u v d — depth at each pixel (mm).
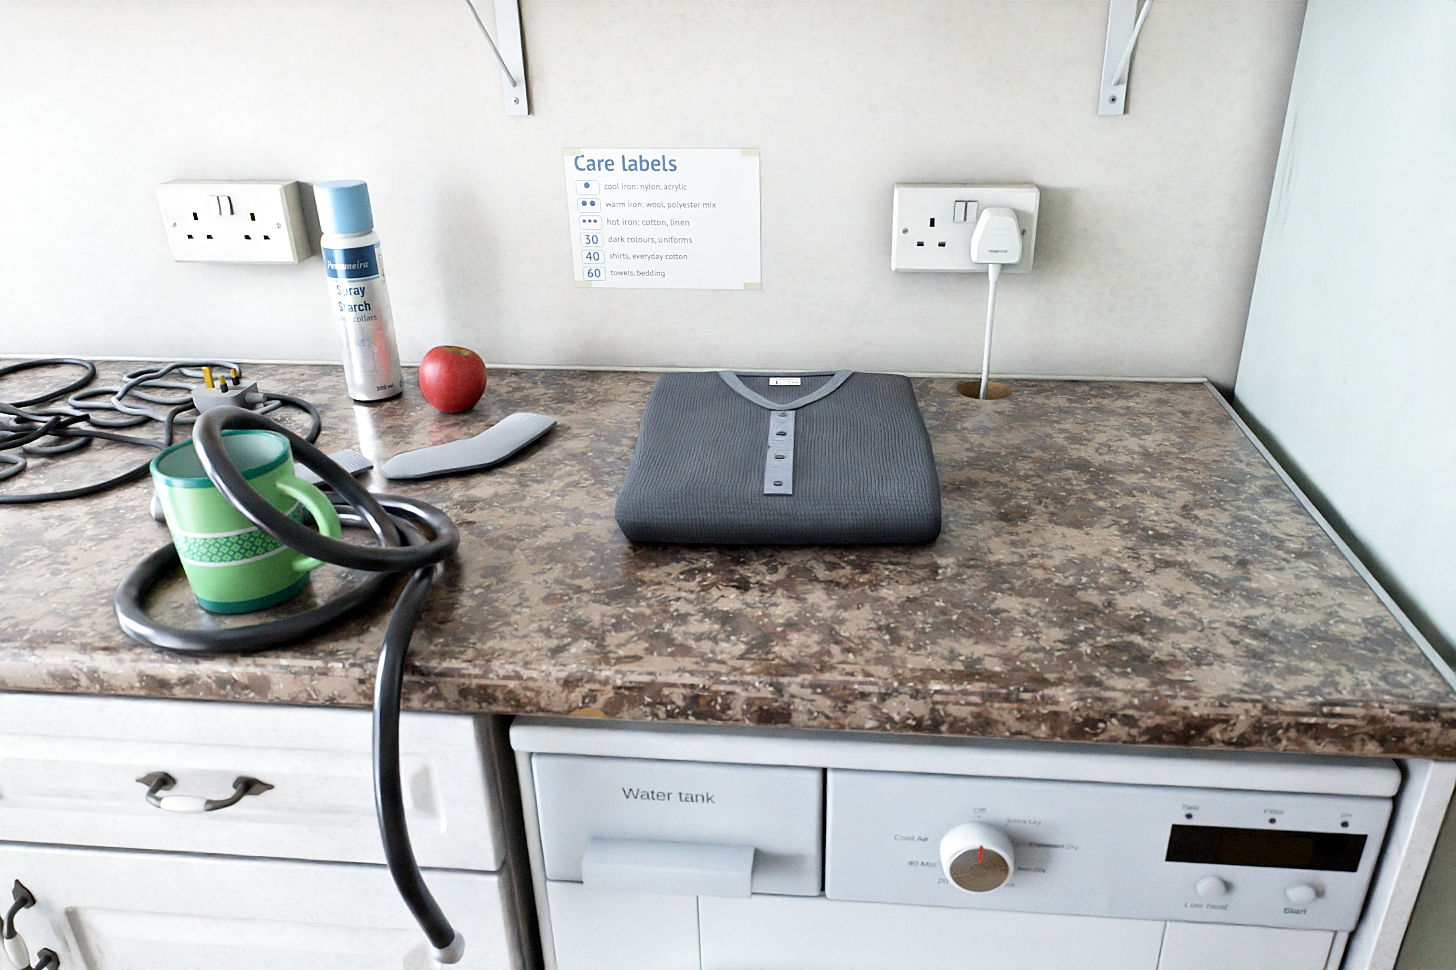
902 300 1179
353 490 851
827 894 781
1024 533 865
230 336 1271
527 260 1199
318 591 794
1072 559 826
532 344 1241
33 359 1298
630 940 823
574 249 1187
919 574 807
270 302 1248
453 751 738
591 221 1172
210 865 807
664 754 737
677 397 1031
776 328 1206
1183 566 814
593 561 831
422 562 766
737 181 1140
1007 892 763
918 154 1112
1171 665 697
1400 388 809
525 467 994
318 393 1180
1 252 1252
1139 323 1166
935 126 1099
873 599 776
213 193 1159
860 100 1095
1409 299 800
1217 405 1118
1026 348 1190
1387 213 838
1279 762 701
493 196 1171
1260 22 1032
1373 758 703
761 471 870
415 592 743
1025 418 1091
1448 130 753
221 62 1137
